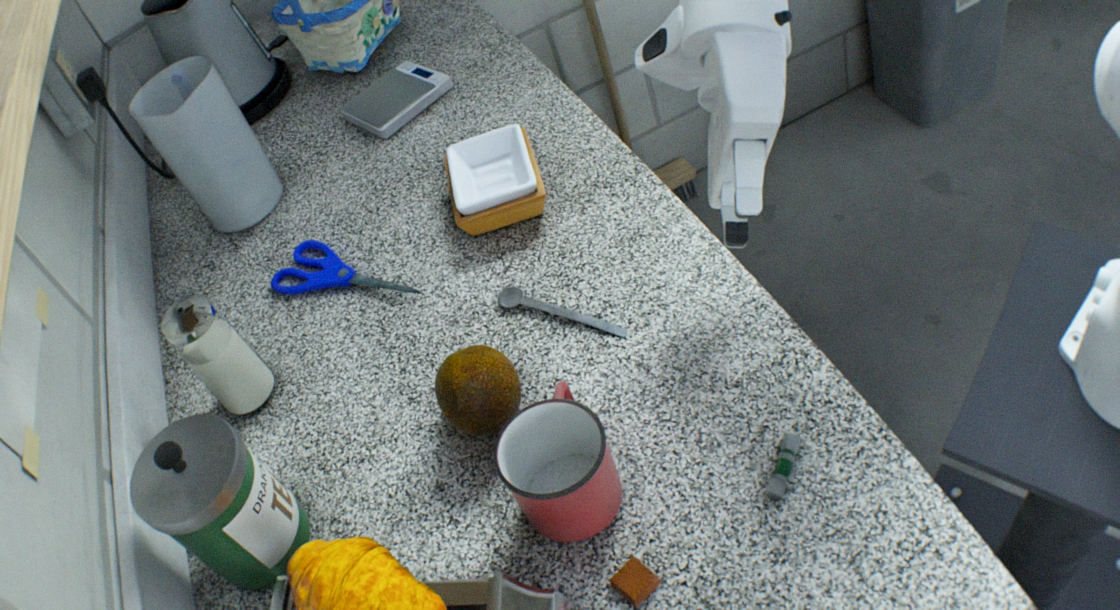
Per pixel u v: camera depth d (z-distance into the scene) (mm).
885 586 506
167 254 1068
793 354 659
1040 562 889
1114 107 507
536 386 729
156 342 937
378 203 984
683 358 696
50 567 538
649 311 742
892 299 1669
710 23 591
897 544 522
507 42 1137
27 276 736
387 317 850
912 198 1827
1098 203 1608
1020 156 1784
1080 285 759
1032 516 872
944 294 1626
